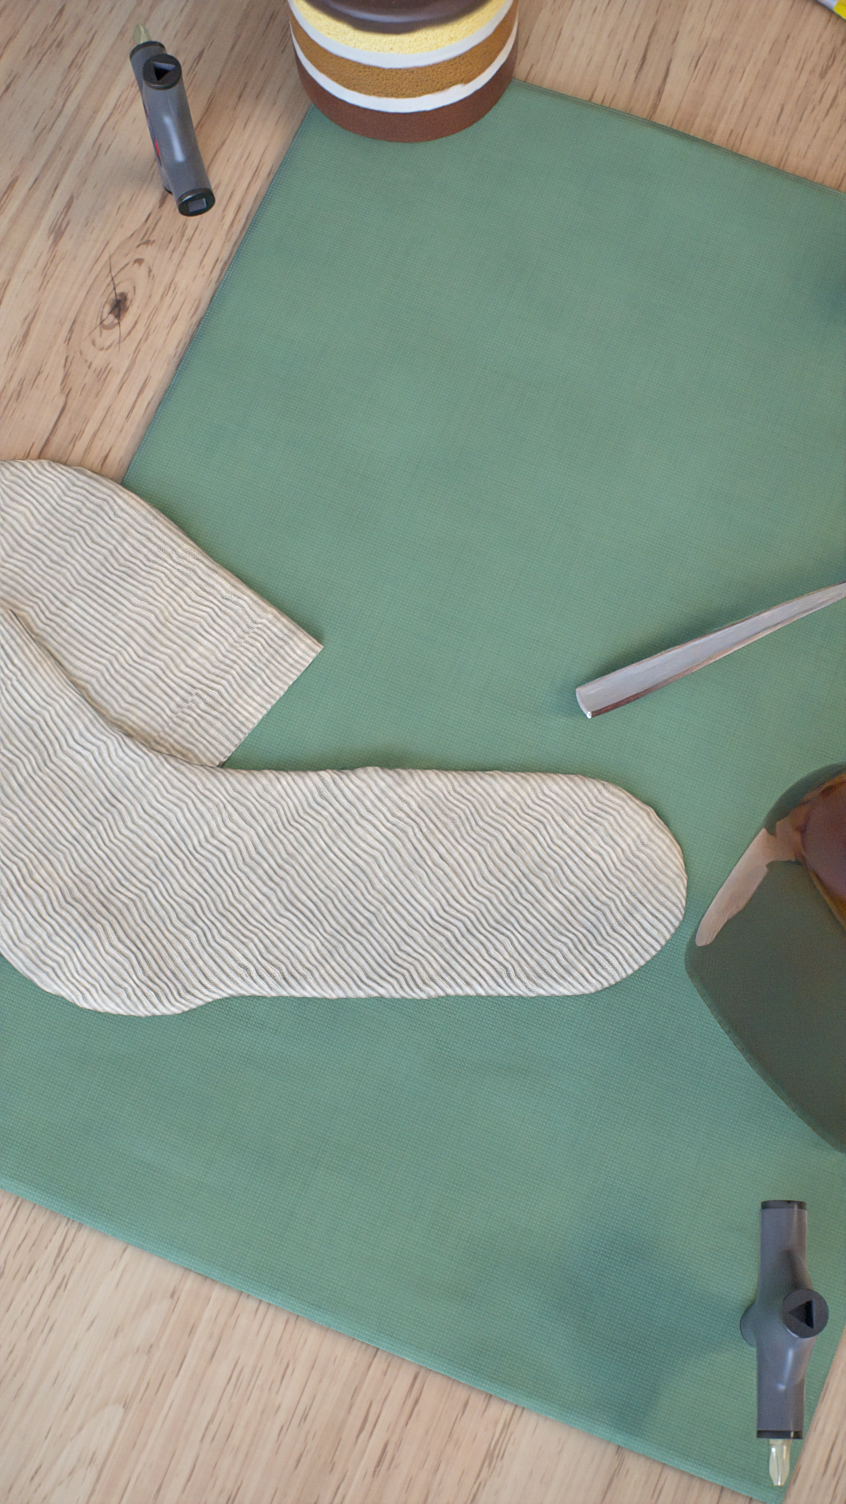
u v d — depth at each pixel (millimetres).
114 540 741
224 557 743
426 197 789
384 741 723
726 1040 691
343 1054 690
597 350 770
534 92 803
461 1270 667
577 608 738
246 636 731
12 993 695
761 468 755
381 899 703
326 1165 678
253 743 723
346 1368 661
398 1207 673
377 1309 662
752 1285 665
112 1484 649
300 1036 692
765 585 741
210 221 789
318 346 769
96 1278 669
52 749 718
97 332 775
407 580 742
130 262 784
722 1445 650
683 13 819
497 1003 695
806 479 754
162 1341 663
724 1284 665
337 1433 654
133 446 760
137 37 773
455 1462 652
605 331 772
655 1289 665
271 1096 685
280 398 762
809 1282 619
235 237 787
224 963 696
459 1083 687
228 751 719
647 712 726
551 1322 662
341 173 792
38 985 695
